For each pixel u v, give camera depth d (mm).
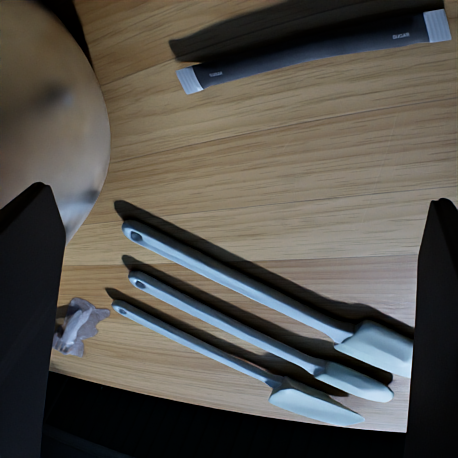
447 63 142
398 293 249
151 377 534
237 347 377
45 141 158
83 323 456
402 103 161
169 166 235
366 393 335
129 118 218
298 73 169
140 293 362
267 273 278
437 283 53
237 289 290
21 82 146
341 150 189
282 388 374
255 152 208
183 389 526
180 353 435
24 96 147
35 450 69
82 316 456
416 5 131
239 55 166
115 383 625
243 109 191
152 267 323
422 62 146
